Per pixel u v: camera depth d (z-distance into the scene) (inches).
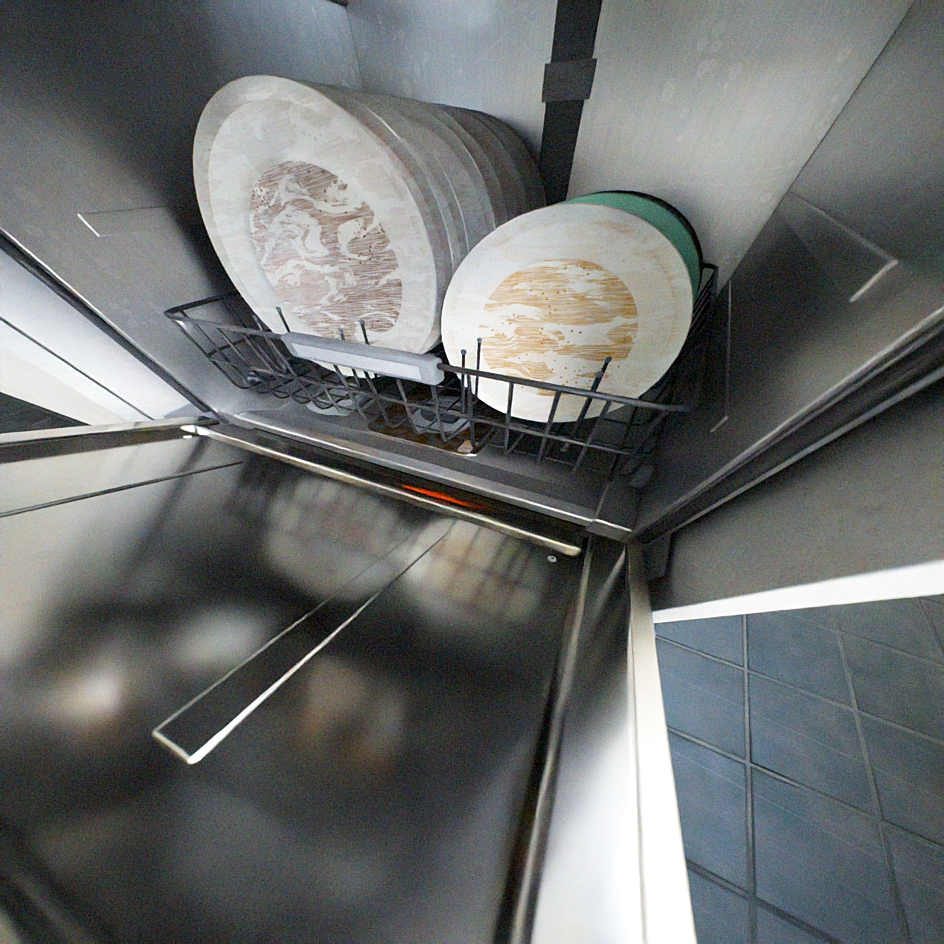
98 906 2.97
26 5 8.14
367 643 5.93
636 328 9.62
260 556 7.65
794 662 13.55
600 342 10.34
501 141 12.80
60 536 7.25
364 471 12.79
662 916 3.63
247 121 9.15
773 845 9.98
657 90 12.65
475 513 10.93
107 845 3.30
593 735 4.67
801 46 10.81
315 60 13.69
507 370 12.43
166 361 13.80
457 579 7.98
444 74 14.40
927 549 3.56
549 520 12.49
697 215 15.29
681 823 10.33
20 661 4.76
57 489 8.89
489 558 9.02
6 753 3.82
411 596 7.20
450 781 4.23
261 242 12.37
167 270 12.57
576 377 11.54
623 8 11.42
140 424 13.36
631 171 14.84
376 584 7.28
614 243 8.22
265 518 9.14
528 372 12.14
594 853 3.52
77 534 7.39
